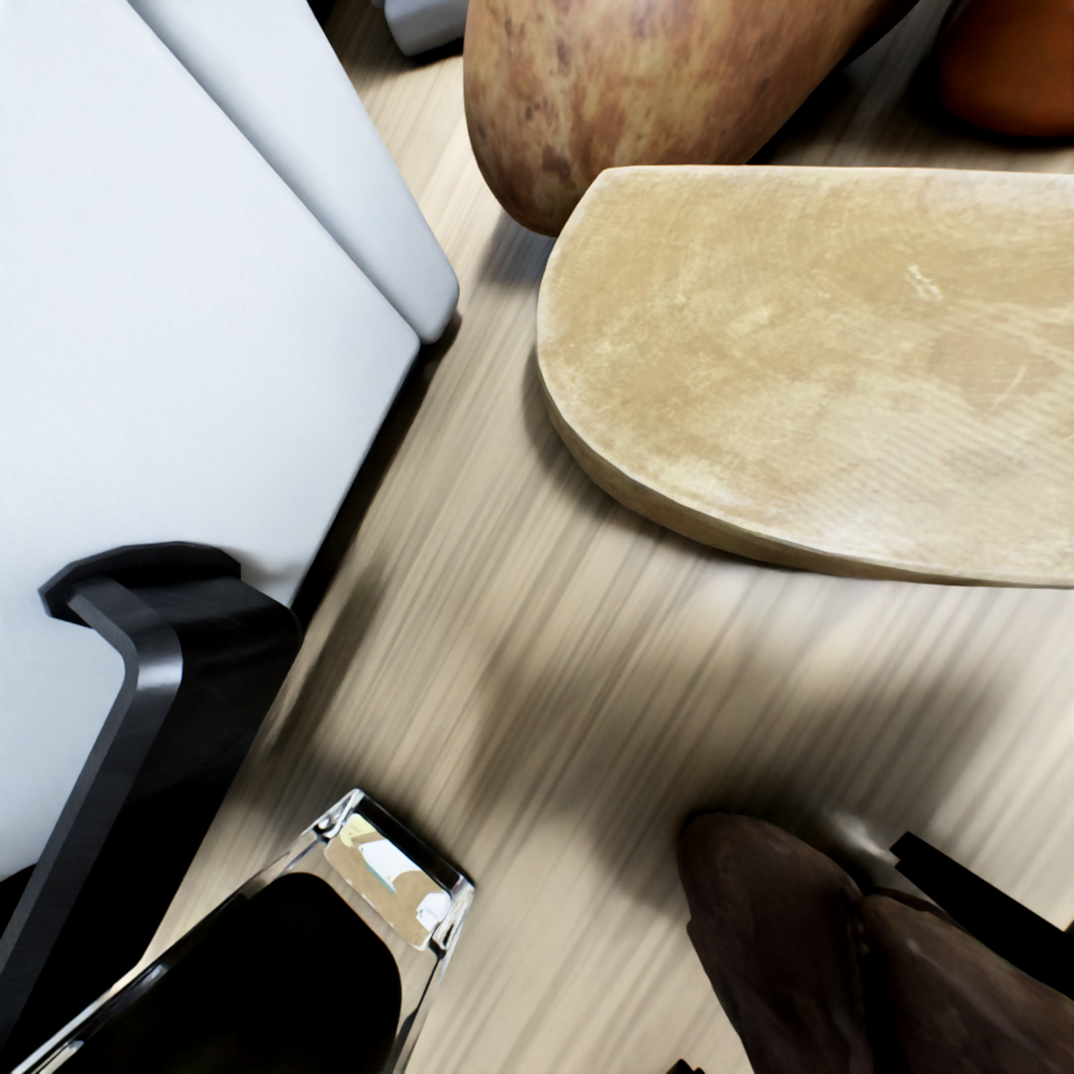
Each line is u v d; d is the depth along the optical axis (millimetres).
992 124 57
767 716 60
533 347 86
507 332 90
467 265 98
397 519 95
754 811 59
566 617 74
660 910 61
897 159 64
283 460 63
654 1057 59
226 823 103
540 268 89
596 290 53
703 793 61
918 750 52
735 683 62
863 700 55
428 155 110
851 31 52
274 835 95
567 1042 64
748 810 59
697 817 59
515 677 77
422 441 95
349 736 91
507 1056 67
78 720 54
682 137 56
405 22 106
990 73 53
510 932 70
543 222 69
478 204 99
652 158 58
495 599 81
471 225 99
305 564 79
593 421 51
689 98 51
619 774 67
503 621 80
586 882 66
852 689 56
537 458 82
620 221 52
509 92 51
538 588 78
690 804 62
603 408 50
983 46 53
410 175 112
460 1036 71
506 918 71
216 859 102
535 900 69
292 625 51
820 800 56
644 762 65
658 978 60
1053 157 56
